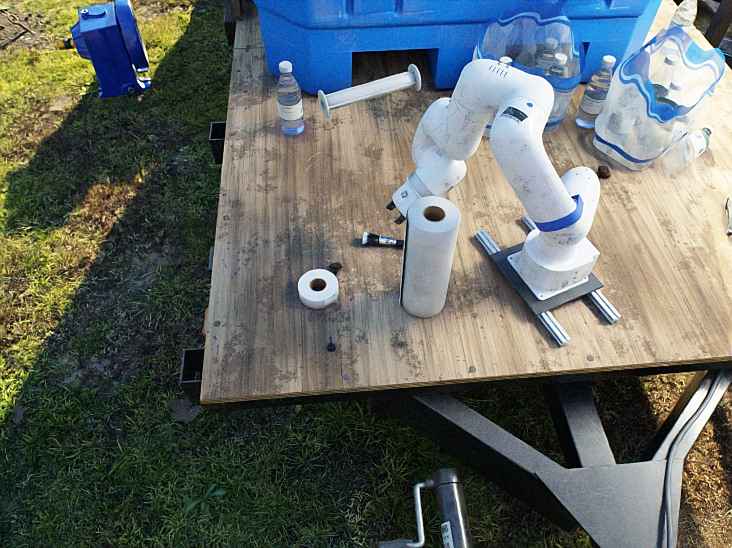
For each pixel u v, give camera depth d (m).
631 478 1.089
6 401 1.713
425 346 1.173
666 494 1.063
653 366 1.166
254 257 1.313
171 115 2.535
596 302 1.233
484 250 1.330
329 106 1.188
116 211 2.190
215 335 1.186
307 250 1.327
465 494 1.551
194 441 1.635
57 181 2.277
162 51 2.855
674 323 1.211
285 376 1.130
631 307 1.236
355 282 1.271
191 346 1.819
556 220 0.967
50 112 2.554
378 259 1.312
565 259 1.174
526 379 1.167
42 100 2.596
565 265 1.175
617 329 1.201
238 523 1.505
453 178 1.147
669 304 1.241
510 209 1.411
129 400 1.701
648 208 1.417
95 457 1.609
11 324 1.869
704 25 2.495
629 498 1.066
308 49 1.547
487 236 1.330
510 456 1.119
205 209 2.196
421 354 1.162
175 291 1.953
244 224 1.375
